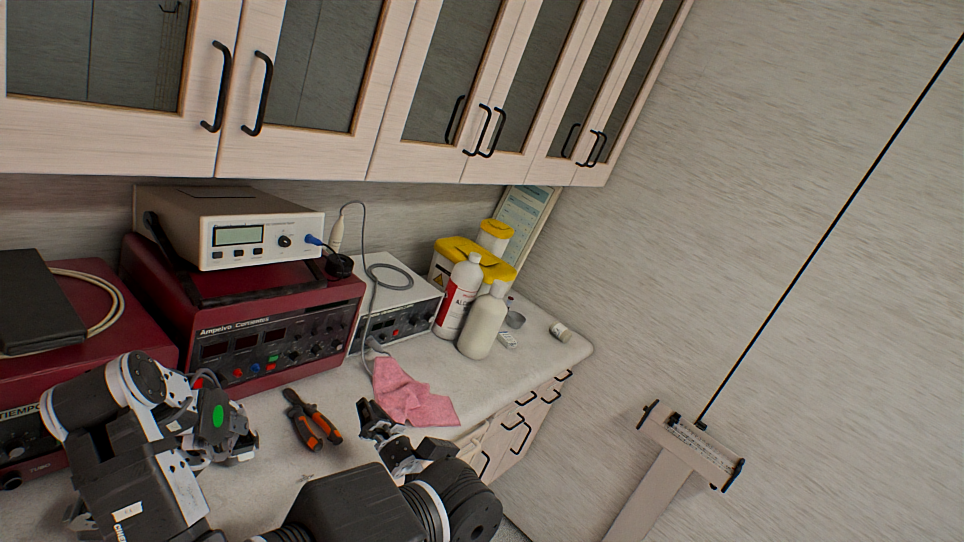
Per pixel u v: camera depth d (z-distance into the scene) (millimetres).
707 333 1663
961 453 1339
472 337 1489
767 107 1490
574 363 1779
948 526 1373
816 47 1408
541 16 1254
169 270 936
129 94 702
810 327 1497
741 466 1573
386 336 1363
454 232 1898
